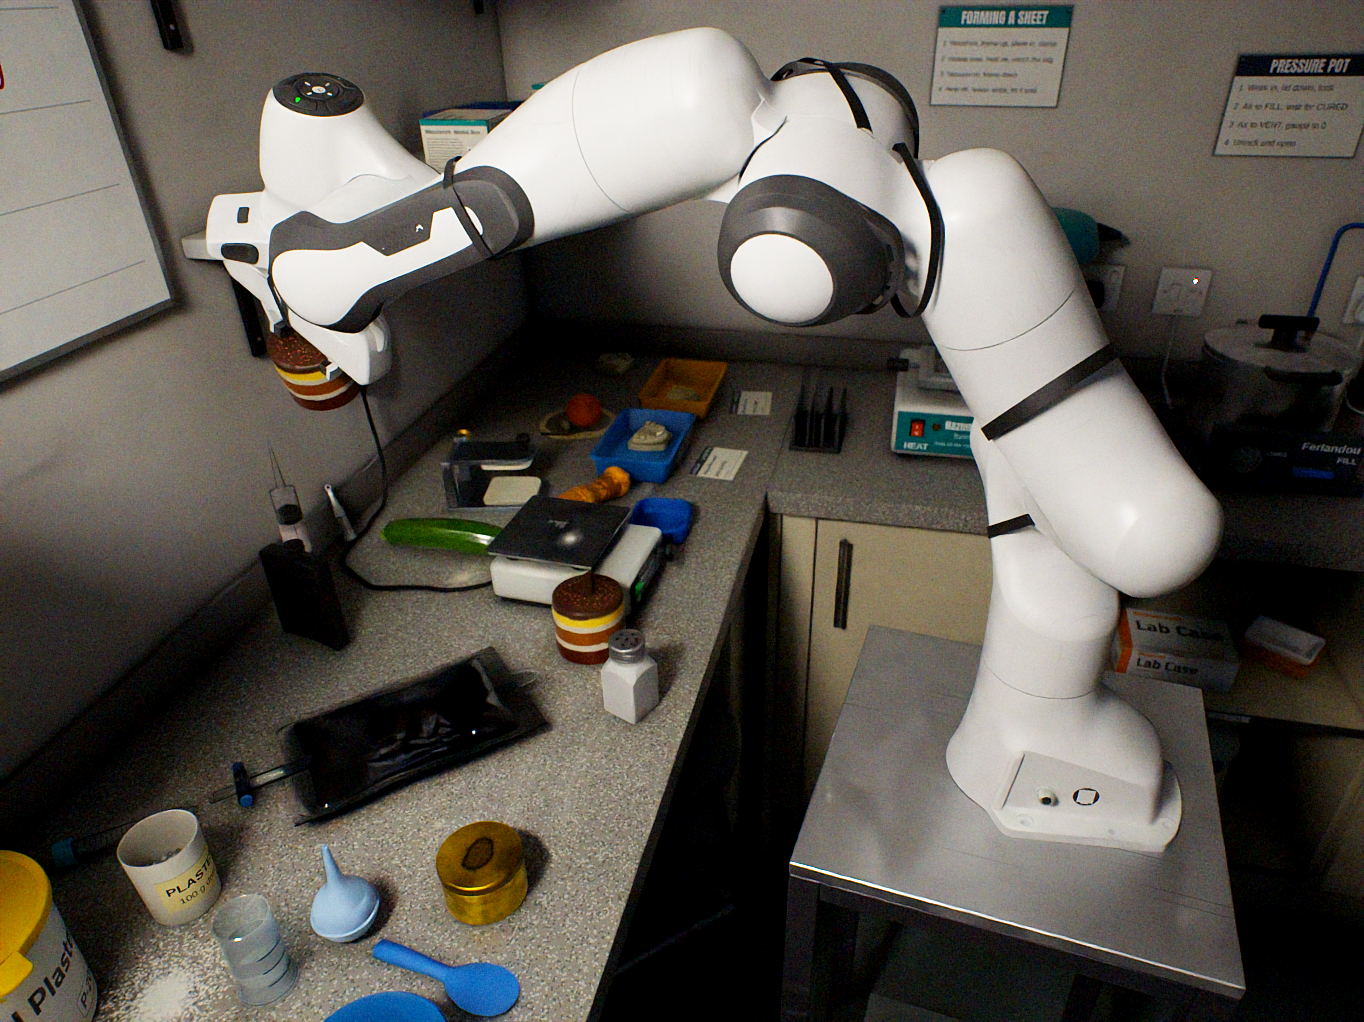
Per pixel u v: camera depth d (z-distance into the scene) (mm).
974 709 895
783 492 1452
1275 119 1516
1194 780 921
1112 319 1737
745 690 1766
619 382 1837
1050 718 832
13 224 819
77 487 922
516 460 1383
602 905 819
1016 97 1581
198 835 793
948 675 1063
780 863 1935
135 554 1002
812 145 583
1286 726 1553
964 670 1070
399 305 1472
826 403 1592
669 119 590
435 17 1487
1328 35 1448
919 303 640
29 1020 670
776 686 1745
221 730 1013
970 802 902
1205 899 804
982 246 584
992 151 595
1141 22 1491
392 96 1391
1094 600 791
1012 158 593
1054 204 1657
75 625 936
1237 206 1595
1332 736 1646
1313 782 1697
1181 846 853
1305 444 1388
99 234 905
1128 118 1563
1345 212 1565
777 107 612
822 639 1632
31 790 895
